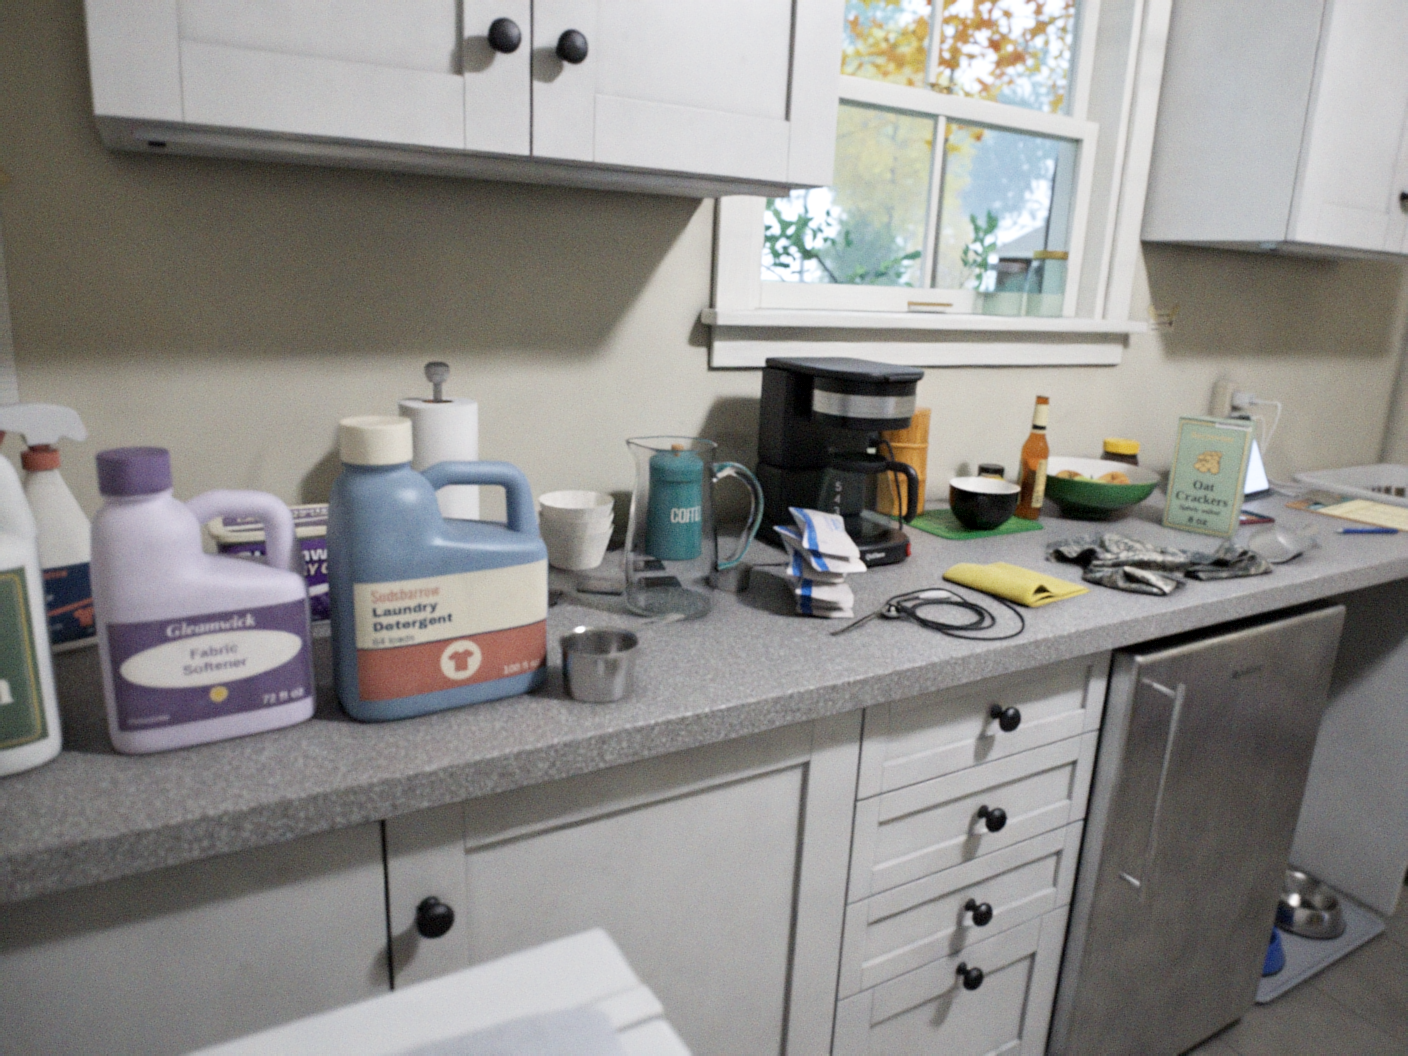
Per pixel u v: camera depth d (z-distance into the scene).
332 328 1.257
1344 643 2.138
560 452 1.462
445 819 0.863
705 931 1.067
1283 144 1.728
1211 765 1.448
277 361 1.233
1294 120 1.707
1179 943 1.535
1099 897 1.380
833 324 1.596
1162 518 1.747
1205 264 2.135
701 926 1.062
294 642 0.841
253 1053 0.496
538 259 1.374
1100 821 1.361
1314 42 1.664
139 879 0.741
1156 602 1.317
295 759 0.802
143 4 0.811
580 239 1.398
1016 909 1.348
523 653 0.932
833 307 1.715
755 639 1.118
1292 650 1.492
